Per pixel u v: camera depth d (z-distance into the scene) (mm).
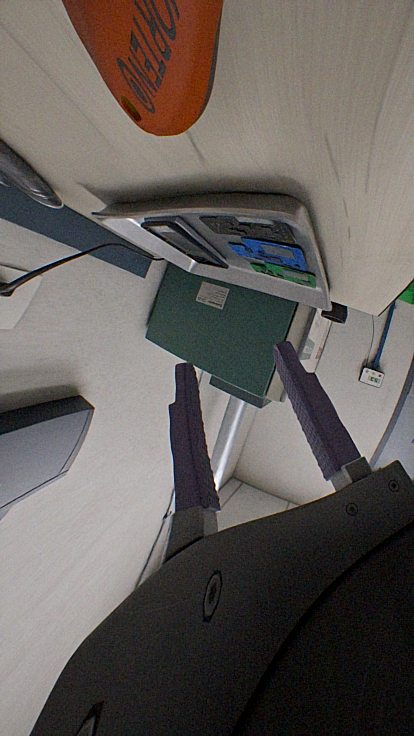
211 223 216
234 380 518
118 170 150
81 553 616
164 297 604
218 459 1039
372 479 70
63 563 582
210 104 79
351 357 2120
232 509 1654
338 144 78
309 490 2016
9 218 278
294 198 135
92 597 750
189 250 320
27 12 91
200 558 53
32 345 339
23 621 575
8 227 293
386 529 57
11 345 324
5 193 274
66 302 358
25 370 345
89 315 410
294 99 67
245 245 267
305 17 56
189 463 85
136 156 126
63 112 123
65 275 344
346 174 97
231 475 2199
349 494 66
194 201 155
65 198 273
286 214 120
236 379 517
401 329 2025
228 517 1538
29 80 118
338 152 83
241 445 2181
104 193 203
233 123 83
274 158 102
